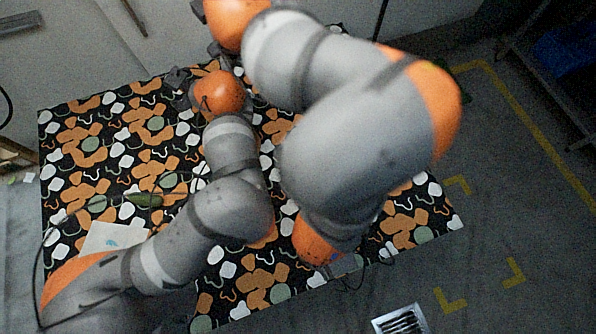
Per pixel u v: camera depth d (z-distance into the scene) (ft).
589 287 5.515
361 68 1.067
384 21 6.021
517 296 5.475
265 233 2.073
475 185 6.313
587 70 6.249
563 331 5.247
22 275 5.748
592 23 6.552
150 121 4.128
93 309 1.934
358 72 1.064
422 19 6.375
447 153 6.610
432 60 7.625
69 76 4.657
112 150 3.963
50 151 3.971
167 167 3.856
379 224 3.529
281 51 1.208
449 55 7.679
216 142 2.197
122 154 3.938
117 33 4.304
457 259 5.741
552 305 5.409
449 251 5.801
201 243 1.826
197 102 2.779
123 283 1.908
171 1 3.829
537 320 5.320
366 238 2.145
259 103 4.216
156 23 4.025
